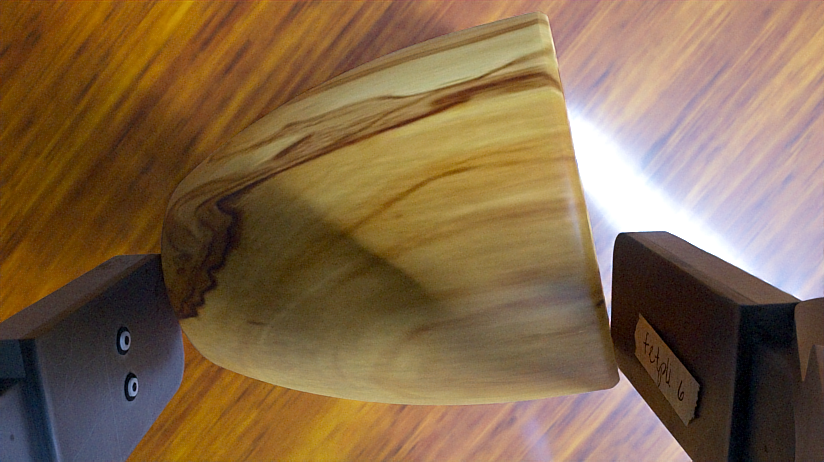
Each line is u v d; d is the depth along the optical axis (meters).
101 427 0.072
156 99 0.121
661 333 0.080
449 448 0.129
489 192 0.066
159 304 0.091
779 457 0.058
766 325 0.061
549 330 0.069
